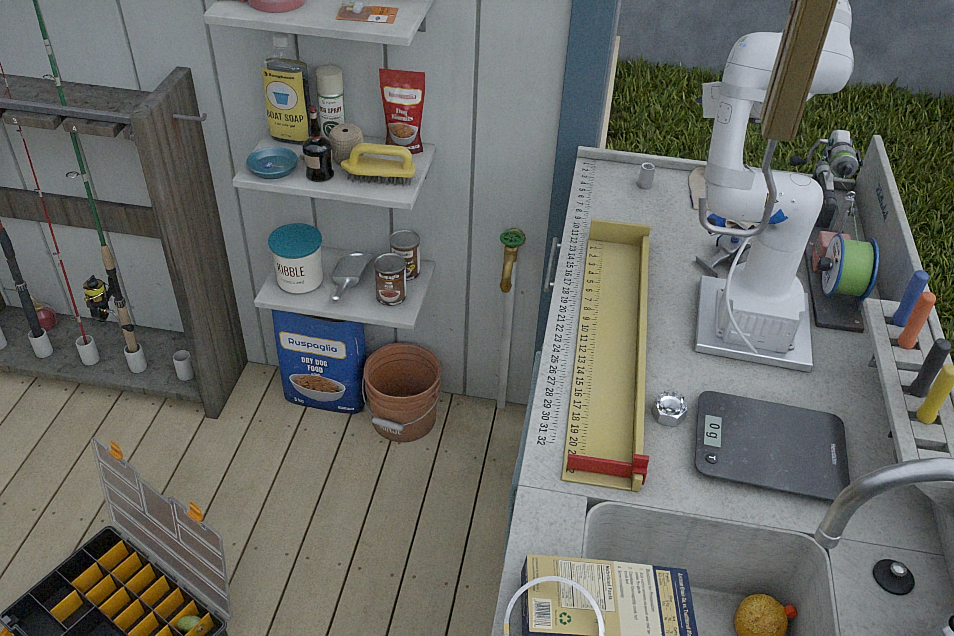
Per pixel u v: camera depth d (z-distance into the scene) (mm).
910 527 1232
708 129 4060
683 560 1295
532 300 2325
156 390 2472
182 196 2095
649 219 1759
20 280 2396
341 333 2325
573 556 1179
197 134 2126
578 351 1465
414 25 1669
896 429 1199
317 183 1920
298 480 2363
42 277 2603
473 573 2172
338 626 2057
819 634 1163
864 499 902
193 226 2177
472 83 1943
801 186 1322
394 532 2252
